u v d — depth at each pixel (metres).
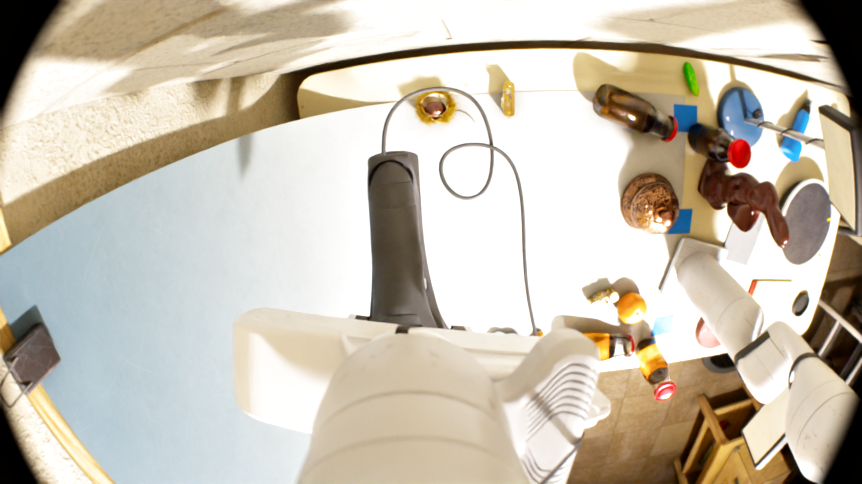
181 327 0.338
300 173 0.581
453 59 0.566
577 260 0.689
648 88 0.544
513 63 0.559
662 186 0.570
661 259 0.669
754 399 1.560
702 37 0.340
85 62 0.131
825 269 0.623
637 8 0.237
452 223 0.683
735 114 0.517
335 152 0.611
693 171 0.592
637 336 0.746
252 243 0.484
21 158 0.167
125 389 0.250
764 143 0.542
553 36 0.492
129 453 0.235
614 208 0.640
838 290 1.384
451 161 0.637
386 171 0.296
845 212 0.280
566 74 0.556
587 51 0.534
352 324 0.234
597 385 1.759
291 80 0.653
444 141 0.624
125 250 0.269
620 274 0.691
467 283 0.730
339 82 0.596
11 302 0.147
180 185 0.345
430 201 0.670
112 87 0.225
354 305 0.716
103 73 0.171
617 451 1.978
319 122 0.581
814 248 0.568
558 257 0.690
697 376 1.699
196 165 0.370
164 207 0.322
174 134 0.363
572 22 0.348
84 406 0.201
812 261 0.607
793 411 0.250
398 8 0.244
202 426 0.344
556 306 0.733
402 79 0.587
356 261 0.691
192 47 0.208
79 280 0.216
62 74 0.126
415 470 0.072
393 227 0.282
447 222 0.683
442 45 0.571
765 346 0.390
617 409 1.824
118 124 0.276
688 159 0.584
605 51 0.530
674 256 0.657
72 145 0.222
